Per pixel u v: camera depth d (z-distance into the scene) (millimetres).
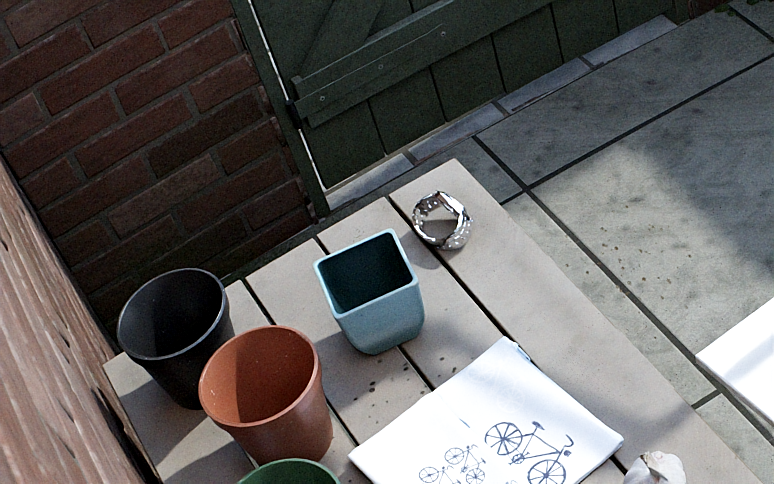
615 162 2600
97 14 2045
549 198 2565
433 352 1384
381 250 1379
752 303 2357
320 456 1319
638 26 2836
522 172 2617
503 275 1433
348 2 2305
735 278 2394
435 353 1383
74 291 2097
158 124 2255
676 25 2826
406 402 1351
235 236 2513
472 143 2682
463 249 1463
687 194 2527
